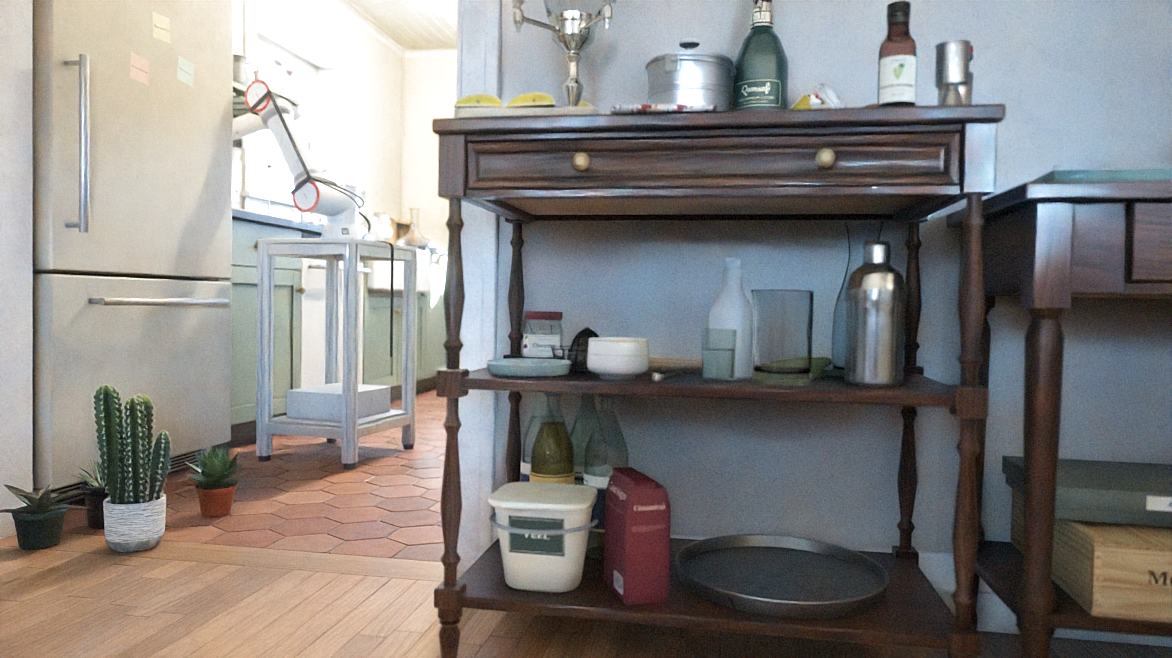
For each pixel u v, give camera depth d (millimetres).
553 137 1180
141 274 2373
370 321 4161
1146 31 1412
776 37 1414
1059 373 1094
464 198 1217
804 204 1327
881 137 1098
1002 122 1457
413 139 5993
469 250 1627
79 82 2069
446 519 1219
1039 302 1092
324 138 4990
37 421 2066
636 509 1189
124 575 1674
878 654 1353
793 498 1537
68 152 2095
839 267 1513
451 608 1215
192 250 2586
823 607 1156
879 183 1099
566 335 1609
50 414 2060
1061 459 1397
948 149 1089
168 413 2490
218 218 2713
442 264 5163
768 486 1545
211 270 2682
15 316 1933
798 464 1534
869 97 1497
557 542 1224
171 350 2498
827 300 1518
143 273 2374
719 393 1144
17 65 1925
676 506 1577
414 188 5999
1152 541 1105
